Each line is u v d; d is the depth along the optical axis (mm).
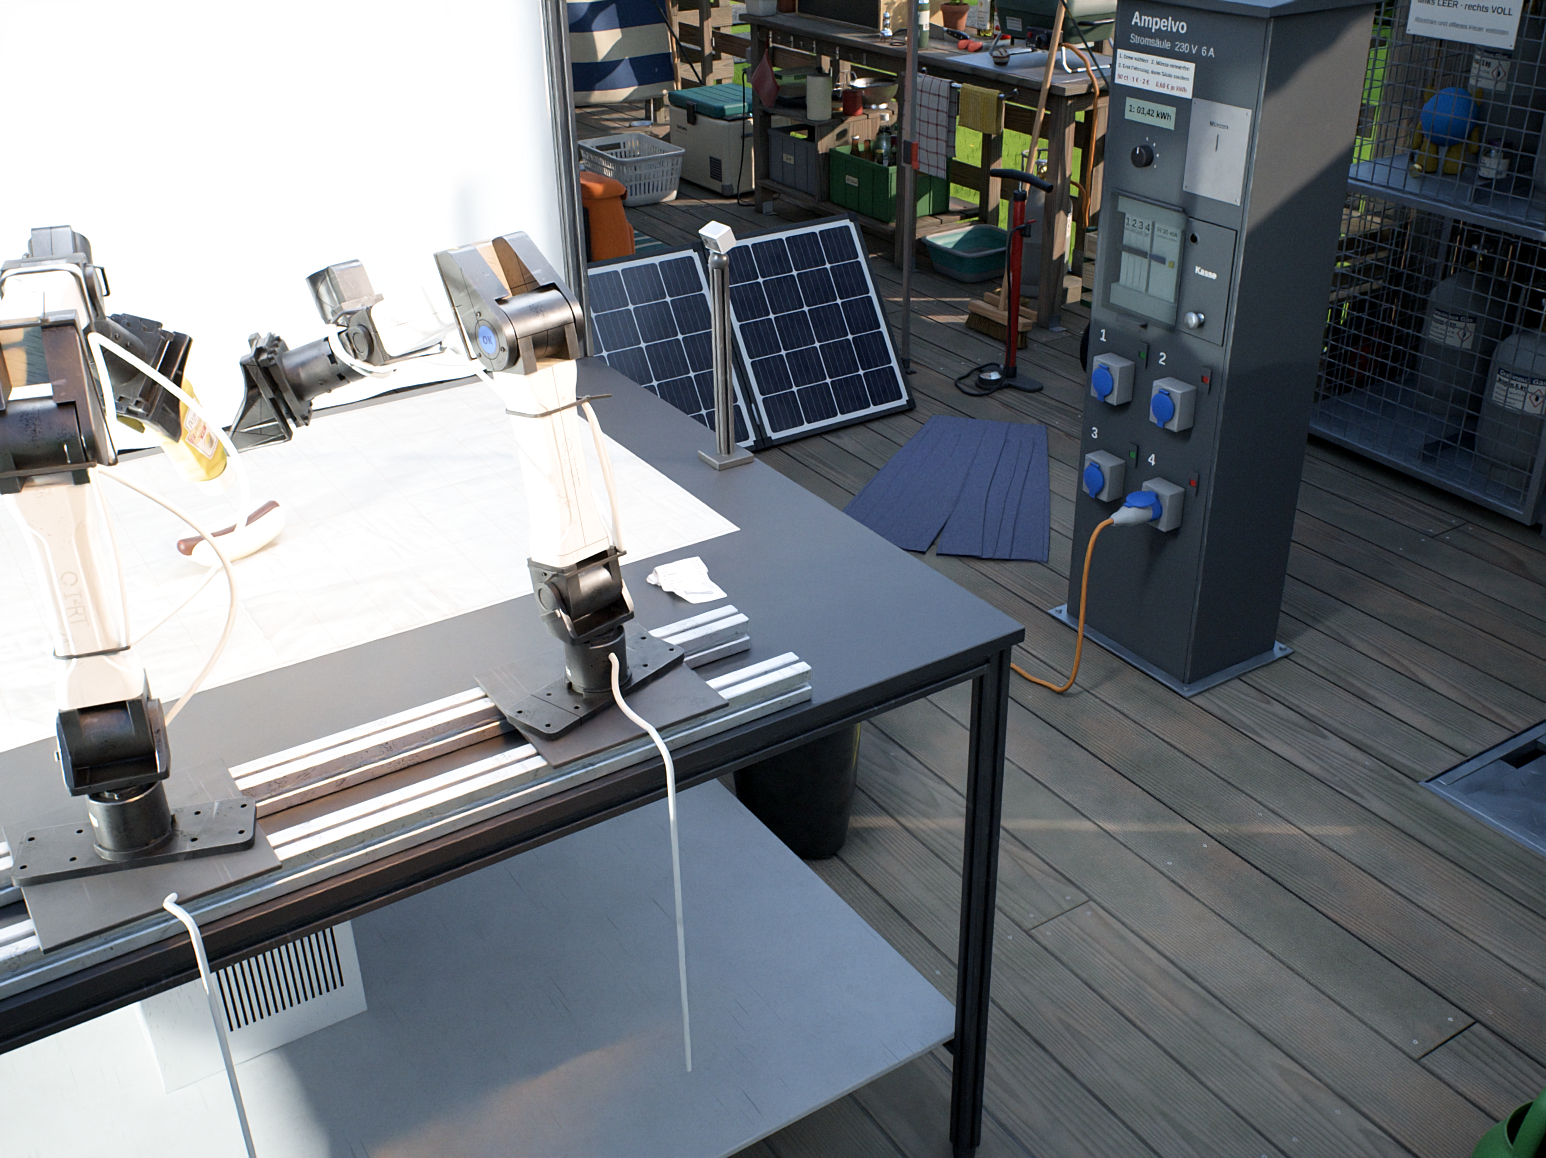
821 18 6124
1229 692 3237
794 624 1778
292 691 1667
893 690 1684
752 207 6759
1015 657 3375
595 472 2162
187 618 1811
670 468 2173
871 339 4600
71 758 1292
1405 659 3343
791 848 2755
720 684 1591
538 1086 2009
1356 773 2976
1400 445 4218
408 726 1531
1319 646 3397
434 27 2261
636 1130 1942
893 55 5539
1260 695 3225
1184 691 3228
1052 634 3460
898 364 4629
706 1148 1915
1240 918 2614
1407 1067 2313
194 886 1308
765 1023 2102
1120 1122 2233
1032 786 2954
